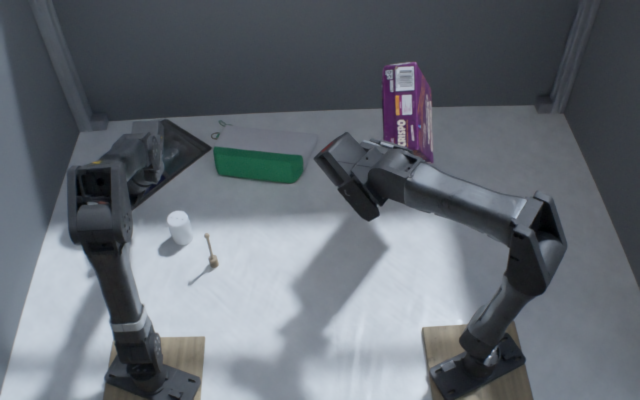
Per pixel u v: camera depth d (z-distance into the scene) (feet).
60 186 4.716
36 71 4.284
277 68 4.926
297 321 3.916
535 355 3.724
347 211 4.536
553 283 4.086
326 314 3.950
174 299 4.028
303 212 4.533
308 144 4.839
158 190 4.693
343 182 3.046
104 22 4.461
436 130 5.130
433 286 4.087
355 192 3.062
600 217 4.477
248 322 3.912
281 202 4.600
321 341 3.818
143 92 5.031
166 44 4.669
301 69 4.947
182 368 3.656
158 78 4.927
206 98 5.129
